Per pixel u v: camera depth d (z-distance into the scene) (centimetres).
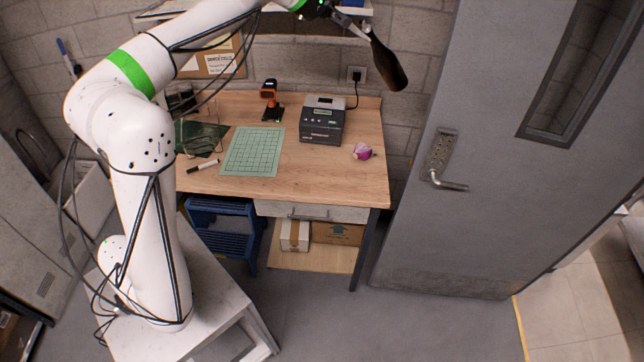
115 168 34.5
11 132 132.2
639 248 151.2
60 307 137.6
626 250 175.9
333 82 129.0
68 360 119.8
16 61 119.1
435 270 140.1
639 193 155.1
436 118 77.8
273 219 199.6
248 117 128.8
